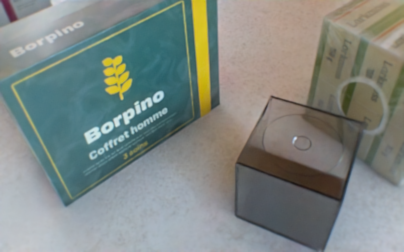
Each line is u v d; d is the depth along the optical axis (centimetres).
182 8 32.5
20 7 44.1
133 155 38.6
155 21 31.3
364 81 32.8
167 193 36.6
